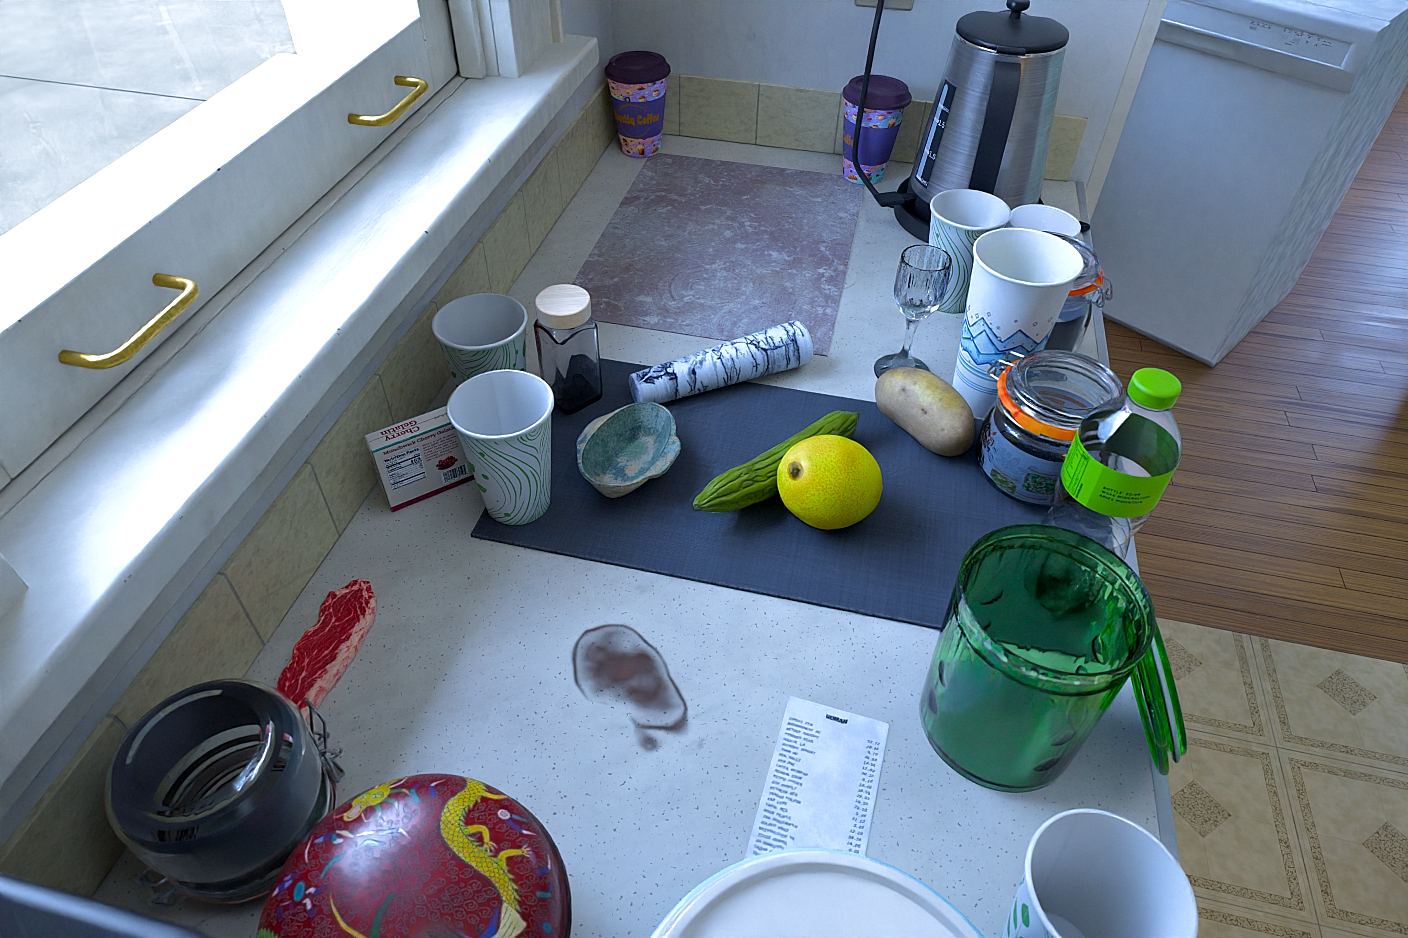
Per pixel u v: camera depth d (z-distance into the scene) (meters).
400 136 0.793
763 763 0.601
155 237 0.555
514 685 0.640
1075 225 0.941
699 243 1.063
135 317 0.550
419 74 0.820
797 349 0.863
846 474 0.689
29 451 0.495
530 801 0.580
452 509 0.760
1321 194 2.192
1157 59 2.053
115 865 0.548
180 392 0.544
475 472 0.704
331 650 0.647
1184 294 2.268
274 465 0.615
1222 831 1.501
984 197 0.937
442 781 0.490
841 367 0.902
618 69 1.137
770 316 0.960
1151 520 1.996
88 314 0.517
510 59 0.874
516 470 0.691
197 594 0.588
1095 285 0.838
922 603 0.691
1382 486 2.080
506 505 0.722
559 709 0.627
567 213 1.112
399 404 0.794
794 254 1.048
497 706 0.628
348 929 0.425
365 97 0.745
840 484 0.687
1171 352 2.432
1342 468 2.121
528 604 0.691
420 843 0.454
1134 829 0.462
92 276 0.515
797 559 0.720
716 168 1.198
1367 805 1.536
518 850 0.462
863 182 1.133
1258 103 1.950
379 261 0.649
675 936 0.432
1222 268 2.170
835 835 0.566
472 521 0.750
